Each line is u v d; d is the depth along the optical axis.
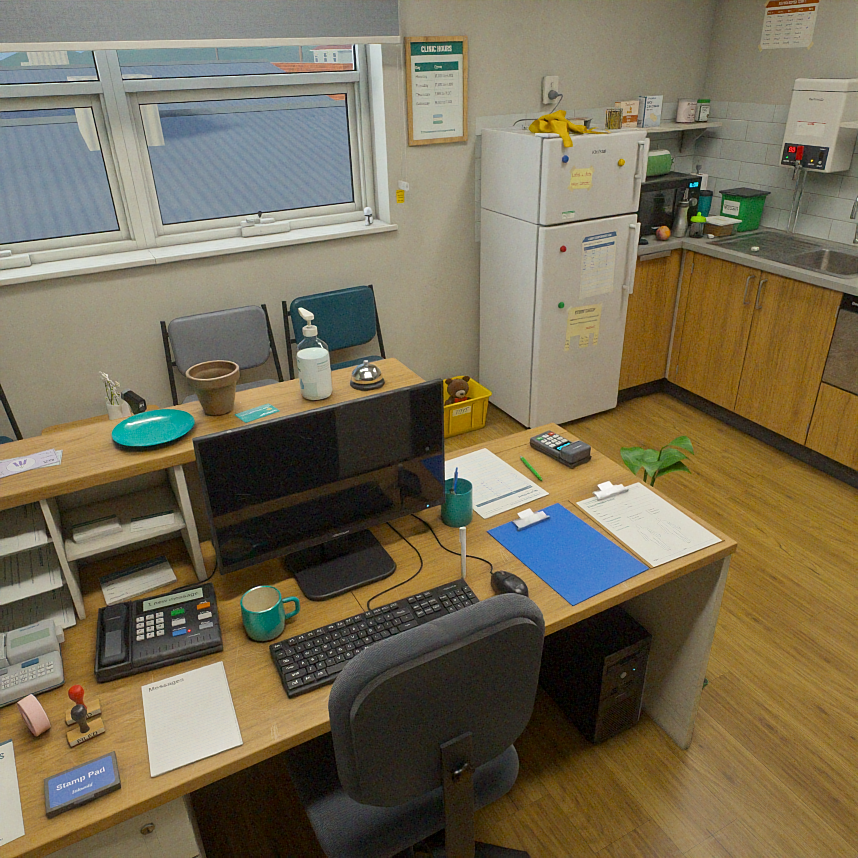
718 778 1.980
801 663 2.338
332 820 1.395
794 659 2.353
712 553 1.677
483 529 1.780
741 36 3.742
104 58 2.782
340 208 3.522
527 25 3.375
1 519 1.478
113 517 1.561
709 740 2.089
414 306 3.711
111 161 2.972
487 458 2.081
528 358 3.575
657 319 3.835
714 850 1.805
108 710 1.315
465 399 3.829
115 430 1.524
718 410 3.836
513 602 1.178
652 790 1.953
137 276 3.010
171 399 3.298
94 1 2.498
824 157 3.334
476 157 3.530
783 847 1.807
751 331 3.443
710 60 3.940
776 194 3.787
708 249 3.517
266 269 3.260
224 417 1.602
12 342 2.888
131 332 3.092
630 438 3.692
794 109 3.408
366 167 3.456
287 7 2.792
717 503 3.156
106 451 1.476
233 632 1.484
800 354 3.240
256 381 3.317
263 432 1.404
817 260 3.452
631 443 3.645
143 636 1.425
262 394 1.705
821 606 2.570
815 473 3.354
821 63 3.413
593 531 1.758
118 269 2.964
